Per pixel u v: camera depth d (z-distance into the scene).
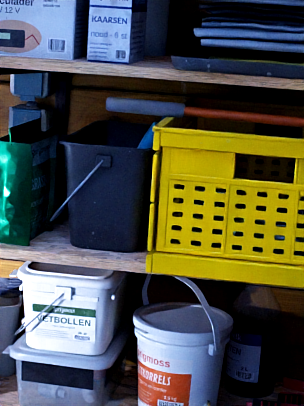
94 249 1.770
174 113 1.718
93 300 1.887
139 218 1.745
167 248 1.648
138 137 1.999
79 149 1.718
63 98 2.139
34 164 1.761
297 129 2.083
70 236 1.776
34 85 2.095
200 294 1.890
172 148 1.614
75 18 1.678
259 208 1.639
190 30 2.082
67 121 2.159
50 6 1.676
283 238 1.744
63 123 2.150
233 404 2.052
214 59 1.598
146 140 1.776
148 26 1.884
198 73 1.634
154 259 1.644
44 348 1.935
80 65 1.663
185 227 1.637
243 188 1.609
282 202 1.603
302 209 1.600
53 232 1.873
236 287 2.171
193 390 1.930
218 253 1.635
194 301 2.194
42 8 1.679
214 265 1.629
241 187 1.609
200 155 1.609
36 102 2.138
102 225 1.750
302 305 2.156
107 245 1.759
